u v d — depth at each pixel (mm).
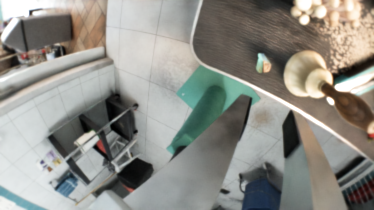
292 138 56
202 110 589
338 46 111
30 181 594
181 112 1122
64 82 748
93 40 1115
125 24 890
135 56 1017
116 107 1269
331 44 117
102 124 1357
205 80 875
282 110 748
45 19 799
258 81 207
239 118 63
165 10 730
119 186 2168
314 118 184
